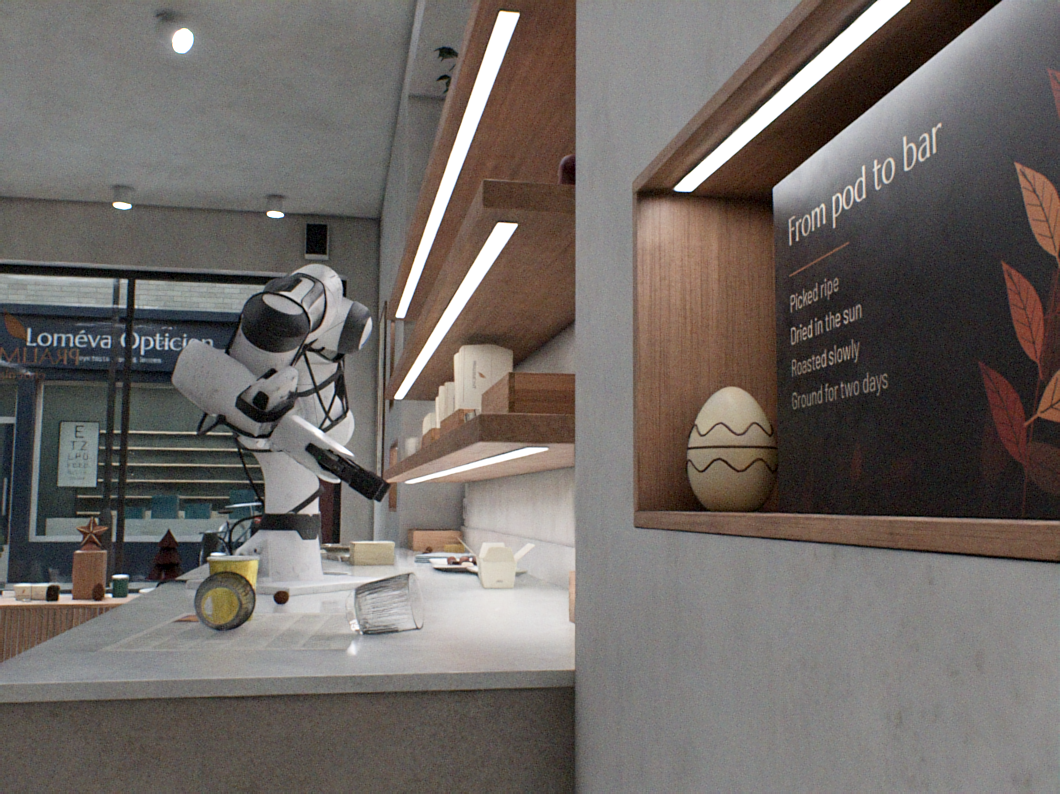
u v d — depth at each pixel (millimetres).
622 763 928
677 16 828
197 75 4537
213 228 6599
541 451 1539
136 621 1531
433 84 4132
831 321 685
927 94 567
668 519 812
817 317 708
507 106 1805
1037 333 466
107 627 1456
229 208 6592
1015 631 401
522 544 2678
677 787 782
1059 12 456
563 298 1953
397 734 1086
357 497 6609
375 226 6802
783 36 622
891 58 646
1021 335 478
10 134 5284
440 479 3412
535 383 1526
